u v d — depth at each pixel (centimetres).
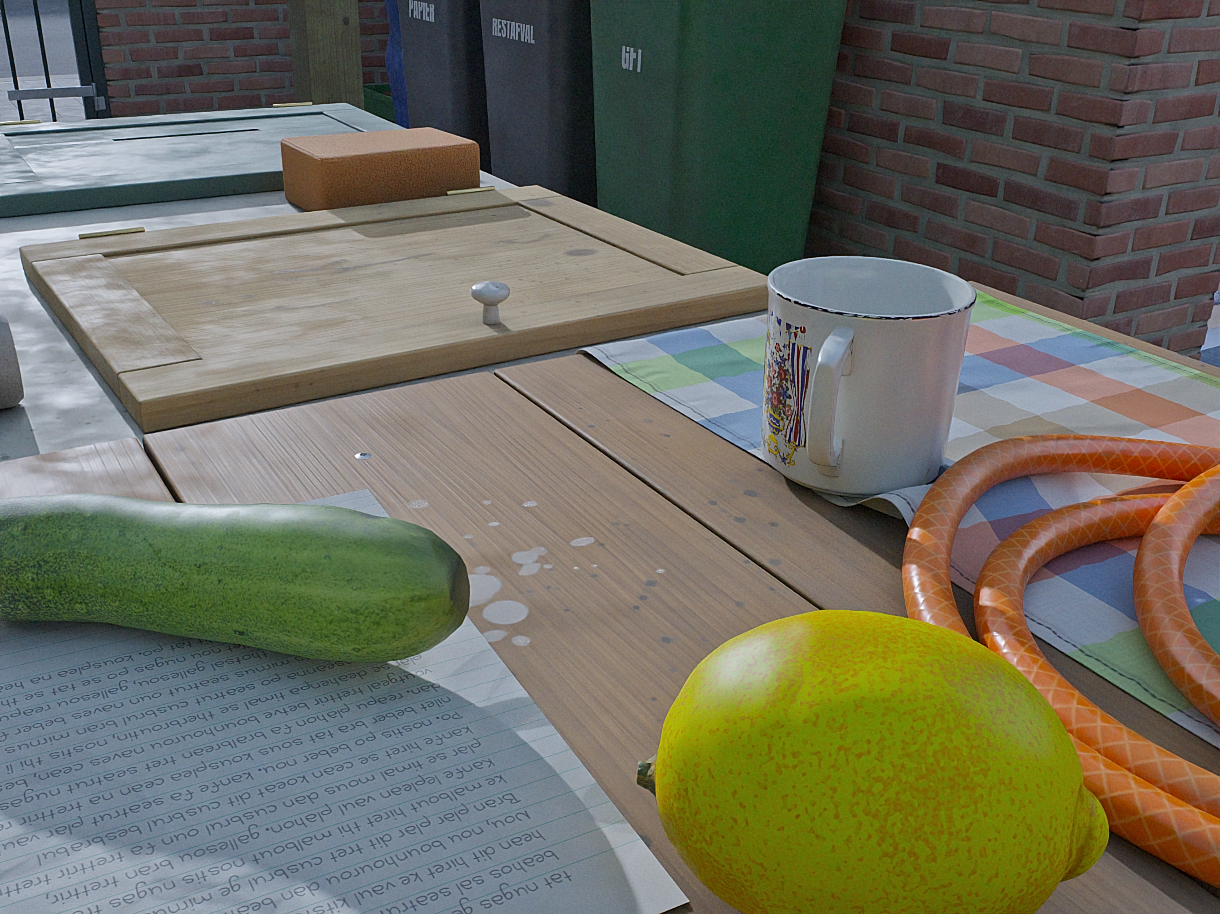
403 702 35.0
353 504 46.0
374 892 28.4
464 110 354.9
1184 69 237.0
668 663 37.2
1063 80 241.5
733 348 62.4
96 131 137.1
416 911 27.9
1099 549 44.2
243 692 35.2
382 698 35.1
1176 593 38.5
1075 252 247.3
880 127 286.9
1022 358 62.3
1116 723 32.5
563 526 45.0
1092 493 48.2
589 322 81.2
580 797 31.5
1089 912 28.5
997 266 265.7
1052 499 47.1
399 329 78.1
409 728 33.9
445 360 76.1
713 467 49.9
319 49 217.3
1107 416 55.6
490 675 36.3
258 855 29.4
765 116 267.5
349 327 79.2
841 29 269.9
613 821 30.7
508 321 80.0
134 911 27.7
